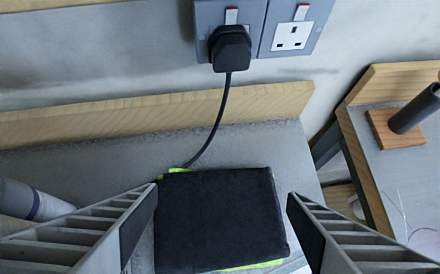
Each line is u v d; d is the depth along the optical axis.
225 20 0.256
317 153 0.656
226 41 0.256
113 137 0.463
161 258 0.348
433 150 0.452
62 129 0.413
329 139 0.586
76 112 0.379
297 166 0.452
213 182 0.404
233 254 0.357
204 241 0.365
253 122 0.486
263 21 0.267
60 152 0.447
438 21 0.353
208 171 0.421
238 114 0.453
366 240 0.088
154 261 0.346
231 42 0.256
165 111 0.411
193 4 0.238
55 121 0.390
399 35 0.370
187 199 0.391
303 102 0.447
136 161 0.445
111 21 0.285
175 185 0.399
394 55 0.412
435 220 0.399
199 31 0.267
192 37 0.325
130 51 0.330
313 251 0.093
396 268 0.069
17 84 0.350
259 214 0.384
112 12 0.275
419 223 0.396
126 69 0.359
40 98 0.385
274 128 0.482
